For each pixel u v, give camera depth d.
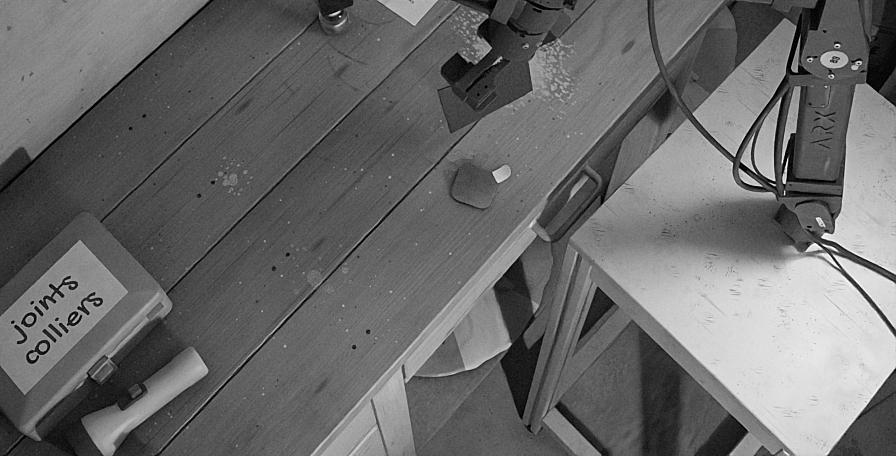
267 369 1.097
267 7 1.284
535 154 1.191
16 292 1.080
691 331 1.087
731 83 1.207
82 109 1.222
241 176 1.190
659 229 1.134
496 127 1.207
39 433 1.053
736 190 1.151
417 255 1.145
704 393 1.954
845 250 1.108
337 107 1.223
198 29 1.274
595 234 1.134
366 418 1.198
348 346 1.105
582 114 1.211
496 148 1.195
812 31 0.773
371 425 1.242
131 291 1.077
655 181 1.158
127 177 1.193
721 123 1.186
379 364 1.096
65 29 1.109
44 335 1.059
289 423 1.073
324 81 1.238
